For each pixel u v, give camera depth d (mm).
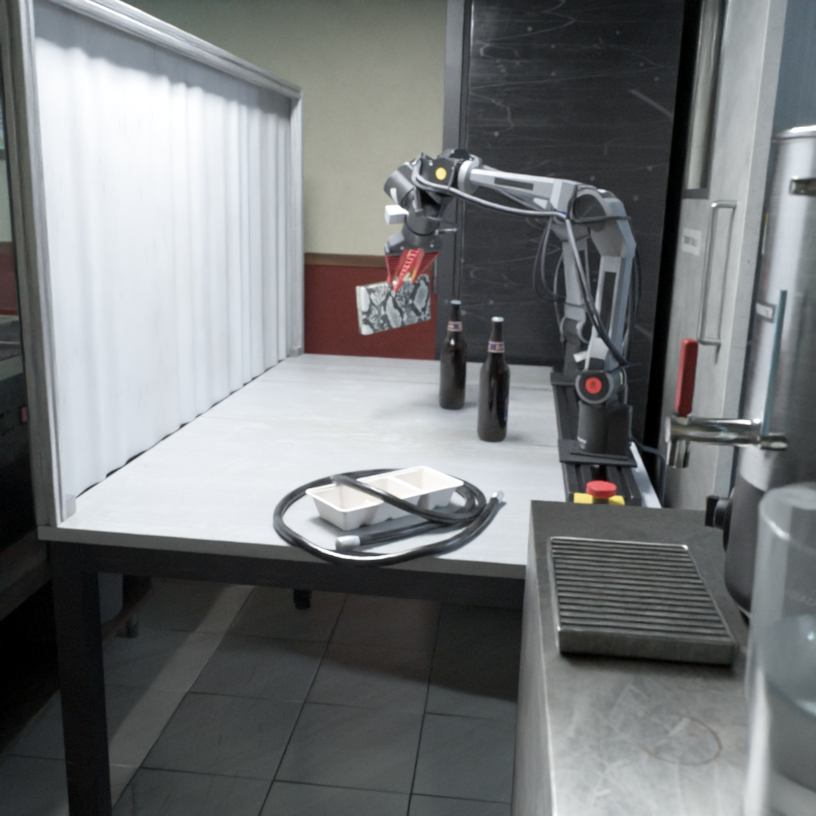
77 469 1340
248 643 2472
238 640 2486
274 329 2352
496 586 1165
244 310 2111
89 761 1315
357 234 3158
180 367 1739
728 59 2010
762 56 1735
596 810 521
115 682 2259
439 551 1163
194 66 1702
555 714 617
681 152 2506
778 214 688
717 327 1979
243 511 1299
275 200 2290
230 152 1947
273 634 2526
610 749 579
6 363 1741
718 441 735
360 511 1227
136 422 1550
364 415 1874
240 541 1189
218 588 2804
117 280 1442
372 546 1185
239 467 1502
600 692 646
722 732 602
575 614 724
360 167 3103
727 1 2032
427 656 2431
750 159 1781
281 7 3007
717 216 1882
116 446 1472
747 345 1932
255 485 1414
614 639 690
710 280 1913
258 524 1251
